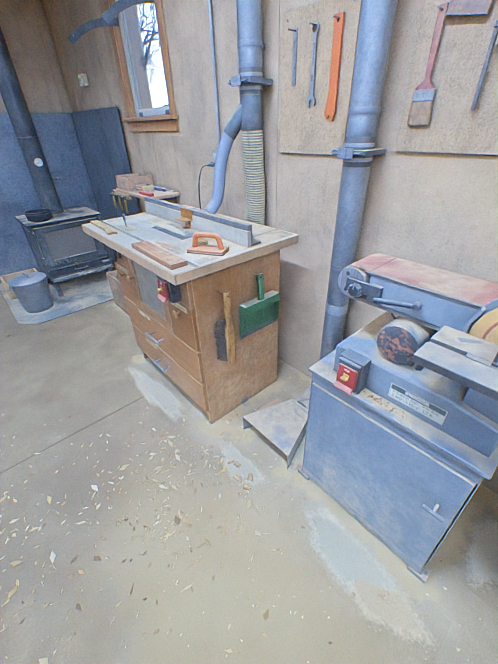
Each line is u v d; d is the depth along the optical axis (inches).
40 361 83.63
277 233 55.73
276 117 55.09
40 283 102.04
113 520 49.22
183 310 51.35
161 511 50.20
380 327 42.03
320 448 47.47
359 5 39.40
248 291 56.37
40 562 44.67
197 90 66.98
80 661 36.25
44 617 39.61
